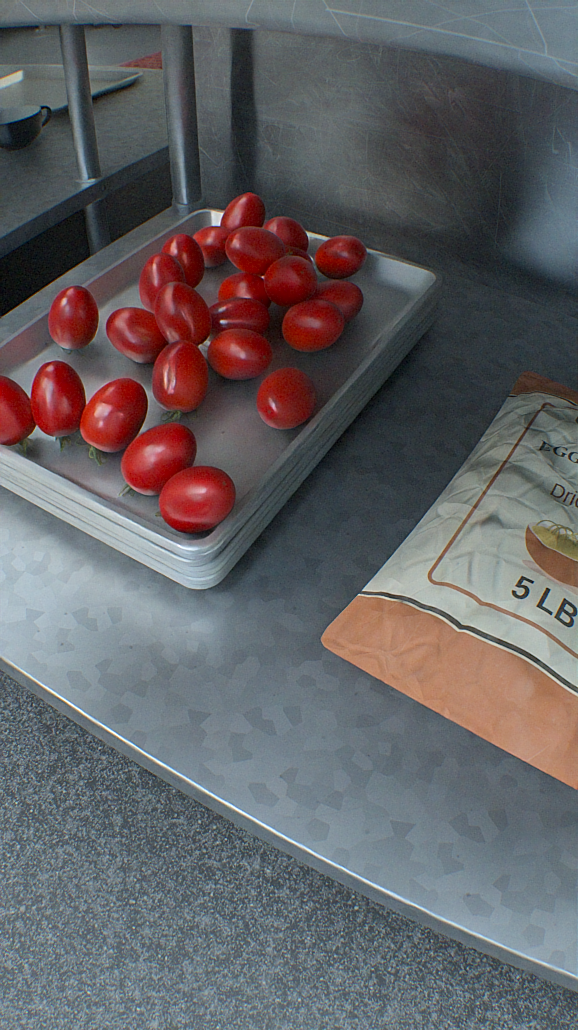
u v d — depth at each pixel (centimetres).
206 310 65.6
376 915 63.5
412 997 57.6
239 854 68.0
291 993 58.3
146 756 48.6
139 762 50.8
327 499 64.2
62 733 76.7
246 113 95.2
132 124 137.9
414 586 50.2
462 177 85.4
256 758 48.5
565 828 44.1
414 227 94.5
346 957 60.7
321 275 81.1
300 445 59.1
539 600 47.1
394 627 49.0
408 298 77.9
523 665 45.3
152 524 53.4
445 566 50.5
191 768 48.0
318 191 98.6
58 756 74.8
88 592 57.7
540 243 85.7
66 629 55.4
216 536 52.6
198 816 70.7
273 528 62.0
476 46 8.1
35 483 58.4
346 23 8.8
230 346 63.8
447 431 69.9
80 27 96.3
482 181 84.3
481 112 77.7
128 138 131.7
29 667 53.1
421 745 48.9
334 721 50.3
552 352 79.0
